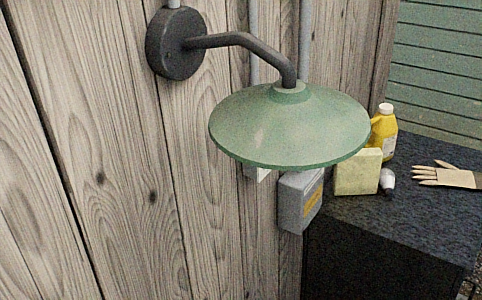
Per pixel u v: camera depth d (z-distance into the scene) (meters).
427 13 2.756
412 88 3.052
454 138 3.063
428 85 2.977
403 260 1.335
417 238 1.300
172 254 0.848
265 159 0.539
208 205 0.912
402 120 3.213
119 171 0.661
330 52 1.245
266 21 0.900
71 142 0.571
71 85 0.546
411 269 1.335
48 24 0.497
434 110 3.043
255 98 0.607
